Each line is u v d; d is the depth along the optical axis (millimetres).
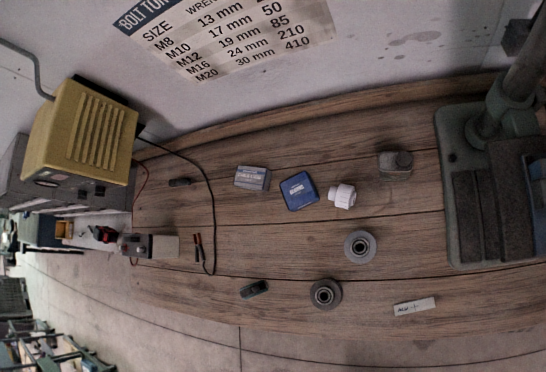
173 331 1946
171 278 907
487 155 347
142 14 402
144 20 418
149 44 489
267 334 1599
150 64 563
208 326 1807
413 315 552
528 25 325
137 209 1077
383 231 633
